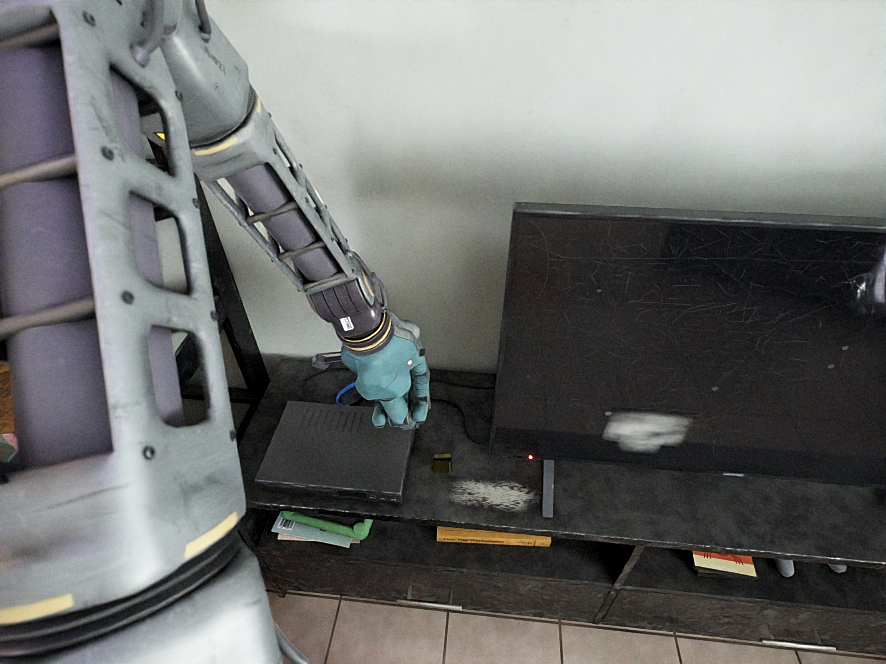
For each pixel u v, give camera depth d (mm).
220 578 218
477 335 1222
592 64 801
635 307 731
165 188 256
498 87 839
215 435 250
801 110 814
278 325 1270
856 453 897
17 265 218
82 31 223
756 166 882
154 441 208
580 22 764
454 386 1239
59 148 227
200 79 342
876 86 781
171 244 1132
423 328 1225
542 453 996
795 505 996
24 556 187
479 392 1224
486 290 1127
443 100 862
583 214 642
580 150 895
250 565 227
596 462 999
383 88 859
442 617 1359
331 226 600
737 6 731
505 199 974
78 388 212
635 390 848
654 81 808
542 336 788
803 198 911
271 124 460
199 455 234
